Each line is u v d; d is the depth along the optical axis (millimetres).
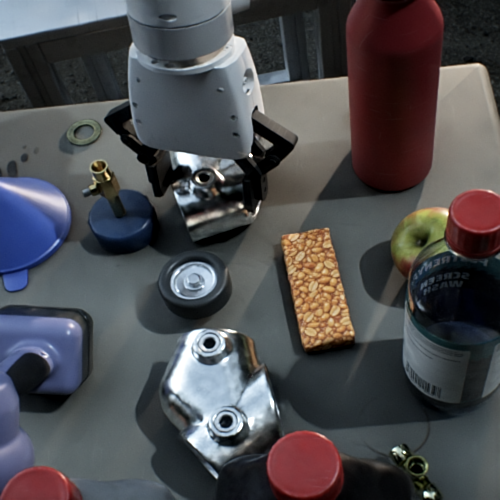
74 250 823
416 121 732
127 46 1044
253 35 2019
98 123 906
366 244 788
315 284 754
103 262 811
